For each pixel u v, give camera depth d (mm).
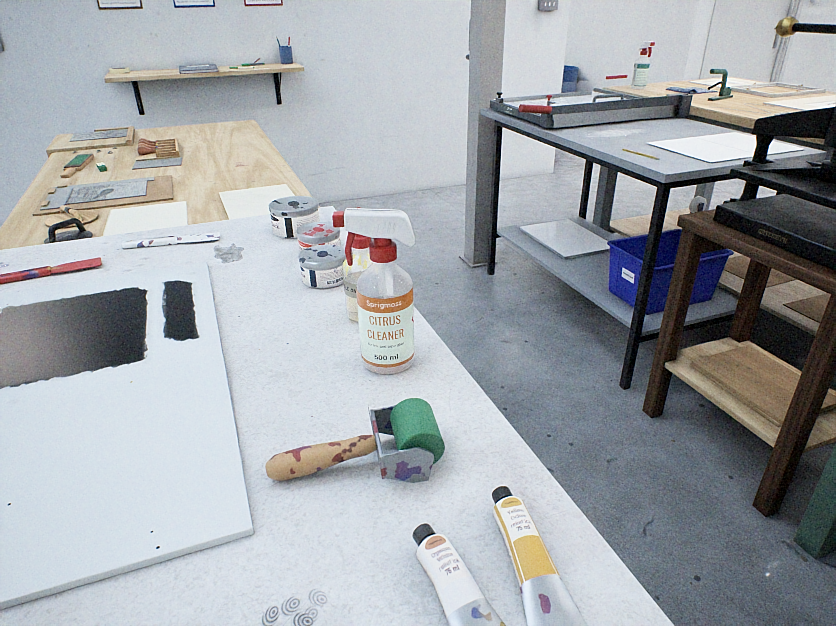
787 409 1692
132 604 485
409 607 479
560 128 2343
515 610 475
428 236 3634
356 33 3810
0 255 1144
